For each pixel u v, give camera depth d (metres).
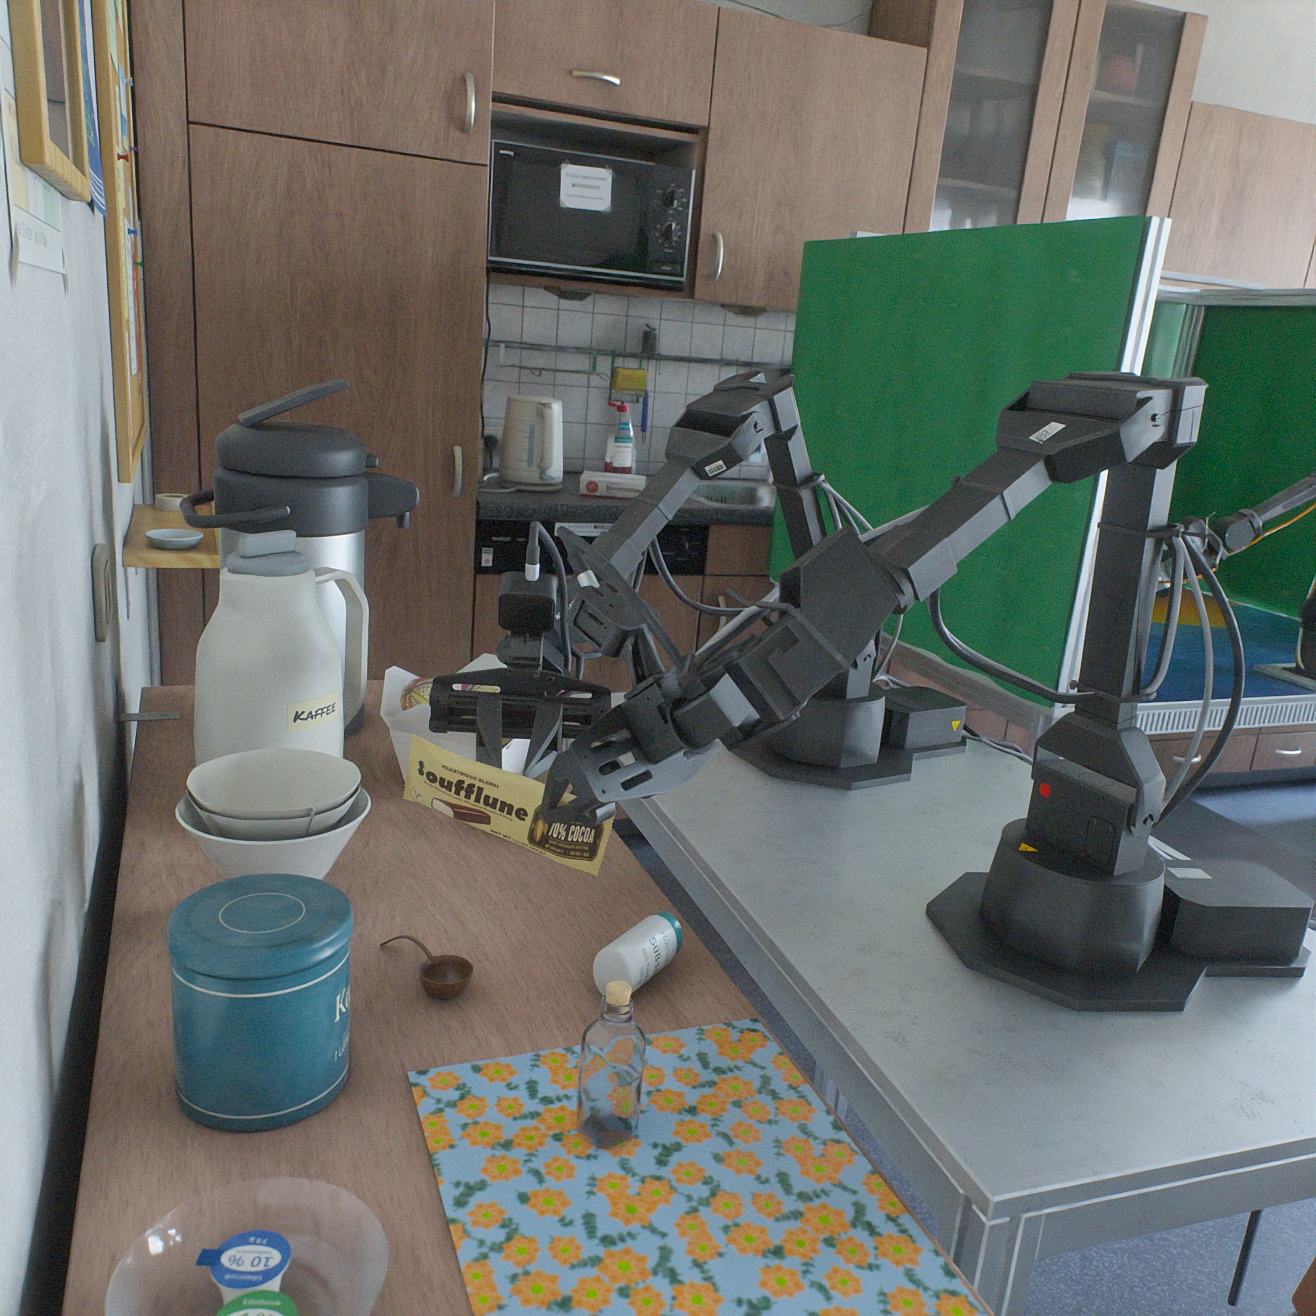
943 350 2.205
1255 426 3.042
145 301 2.324
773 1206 0.668
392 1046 0.784
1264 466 3.008
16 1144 0.571
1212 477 3.160
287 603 1.048
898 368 2.355
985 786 1.264
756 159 2.931
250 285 2.382
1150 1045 0.804
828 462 2.613
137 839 1.046
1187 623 2.767
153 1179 0.651
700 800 1.156
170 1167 0.661
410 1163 0.679
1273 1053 0.809
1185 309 3.162
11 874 0.573
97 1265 0.592
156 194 2.276
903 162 3.078
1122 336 1.820
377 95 2.365
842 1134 0.734
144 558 1.487
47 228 0.797
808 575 0.694
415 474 2.616
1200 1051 0.803
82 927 0.892
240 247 2.356
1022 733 3.509
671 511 1.087
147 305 2.326
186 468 2.440
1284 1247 1.919
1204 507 3.186
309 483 1.220
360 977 0.861
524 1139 0.704
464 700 0.945
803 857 1.048
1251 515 2.195
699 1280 0.612
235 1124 0.688
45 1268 0.662
